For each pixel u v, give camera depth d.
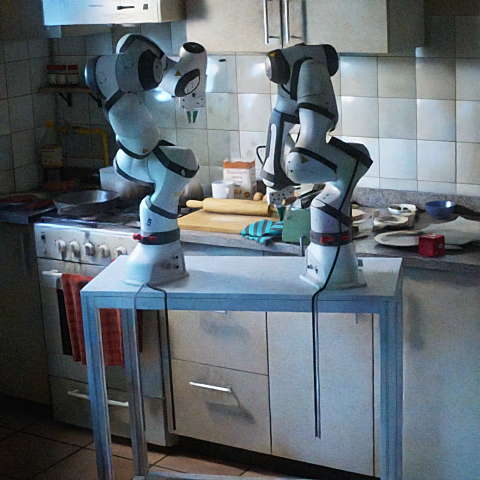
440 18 3.777
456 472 3.501
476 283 3.310
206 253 3.815
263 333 3.770
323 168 3.059
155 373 4.059
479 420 3.413
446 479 3.527
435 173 3.930
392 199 4.023
